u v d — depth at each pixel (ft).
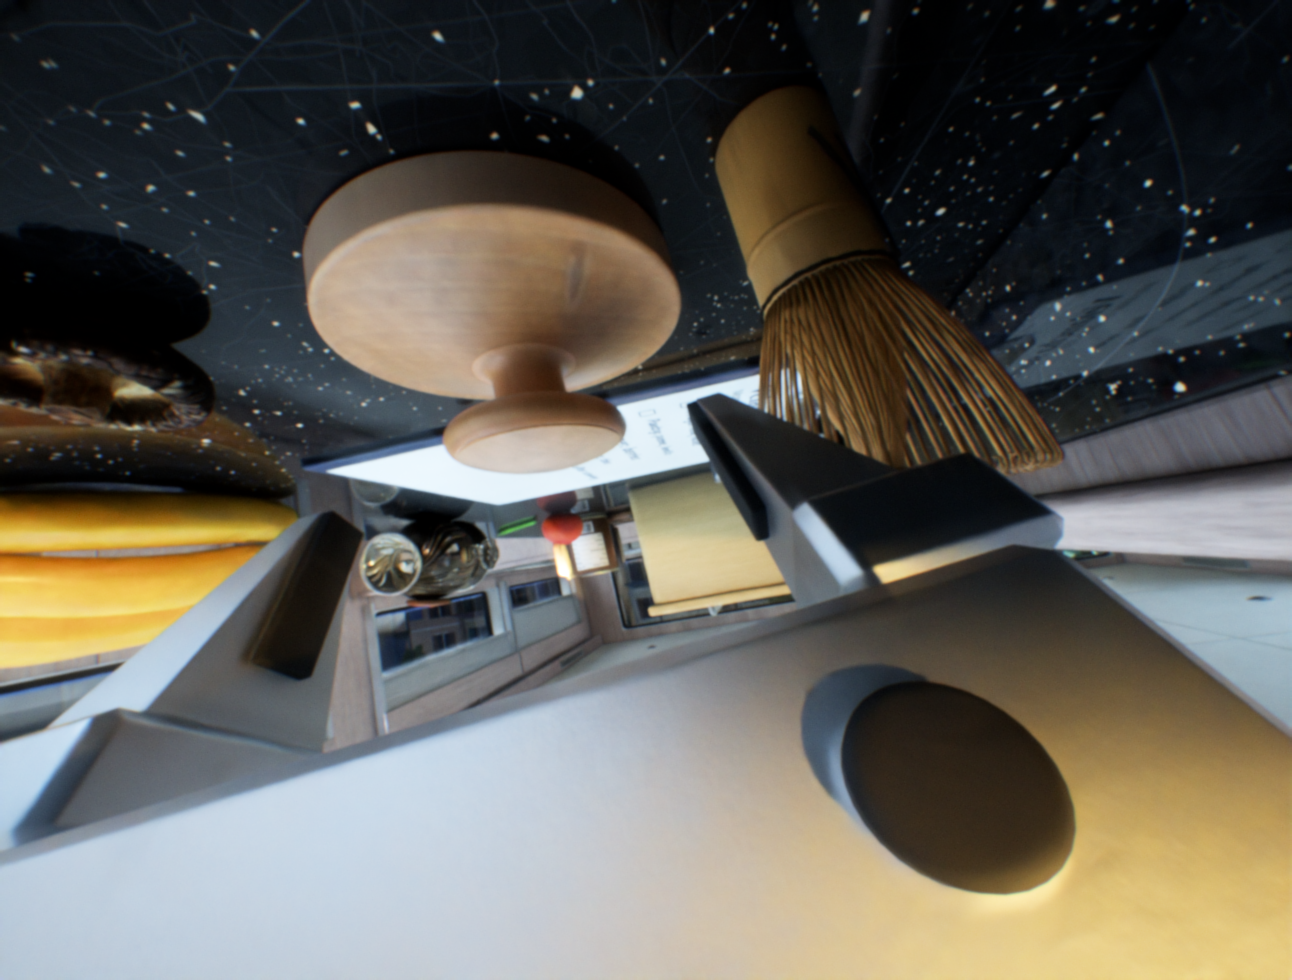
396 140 0.281
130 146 0.256
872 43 0.278
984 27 0.281
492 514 1.785
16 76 0.217
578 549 2.435
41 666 4.295
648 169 0.337
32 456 0.595
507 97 0.268
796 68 0.284
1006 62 0.307
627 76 0.270
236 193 0.295
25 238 0.298
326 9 0.214
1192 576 9.938
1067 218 0.423
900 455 0.278
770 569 1.612
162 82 0.230
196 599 0.835
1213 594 8.435
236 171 0.281
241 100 0.244
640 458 1.235
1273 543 0.304
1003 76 0.317
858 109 0.321
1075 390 0.476
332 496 1.071
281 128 0.262
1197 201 0.315
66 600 0.691
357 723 7.042
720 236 0.426
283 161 0.280
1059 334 0.475
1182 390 0.364
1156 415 0.401
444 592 1.540
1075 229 0.418
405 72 0.246
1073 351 0.463
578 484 1.435
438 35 0.232
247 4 0.207
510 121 0.283
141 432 0.587
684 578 1.679
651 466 1.373
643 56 0.260
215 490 0.868
